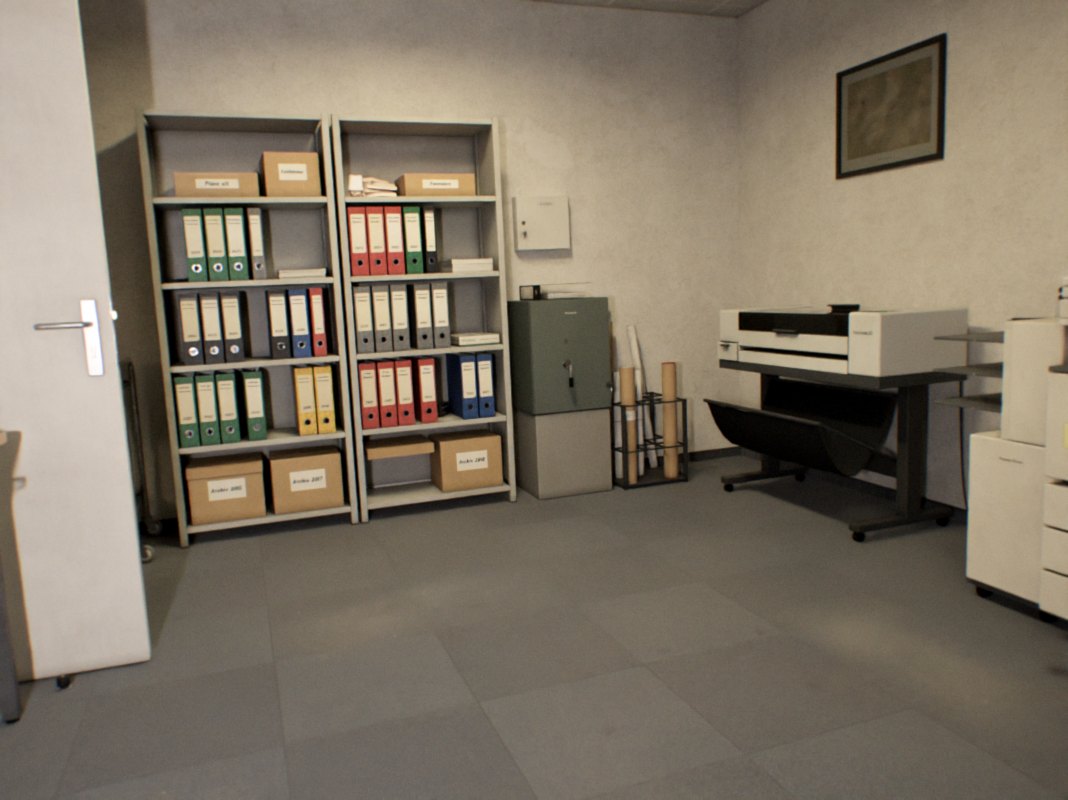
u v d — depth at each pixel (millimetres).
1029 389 2445
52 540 2393
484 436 4176
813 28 4148
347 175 4057
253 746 2018
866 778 1781
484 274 4018
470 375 4060
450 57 4192
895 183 3734
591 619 2692
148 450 3902
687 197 4757
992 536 2613
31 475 2356
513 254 4427
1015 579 2548
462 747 1973
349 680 2342
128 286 3794
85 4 3611
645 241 4694
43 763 1985
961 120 3375
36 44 2240
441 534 3706
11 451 2333
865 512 3752
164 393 3899
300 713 2168
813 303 4332
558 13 4365
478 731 2041
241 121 3637
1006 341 2505
